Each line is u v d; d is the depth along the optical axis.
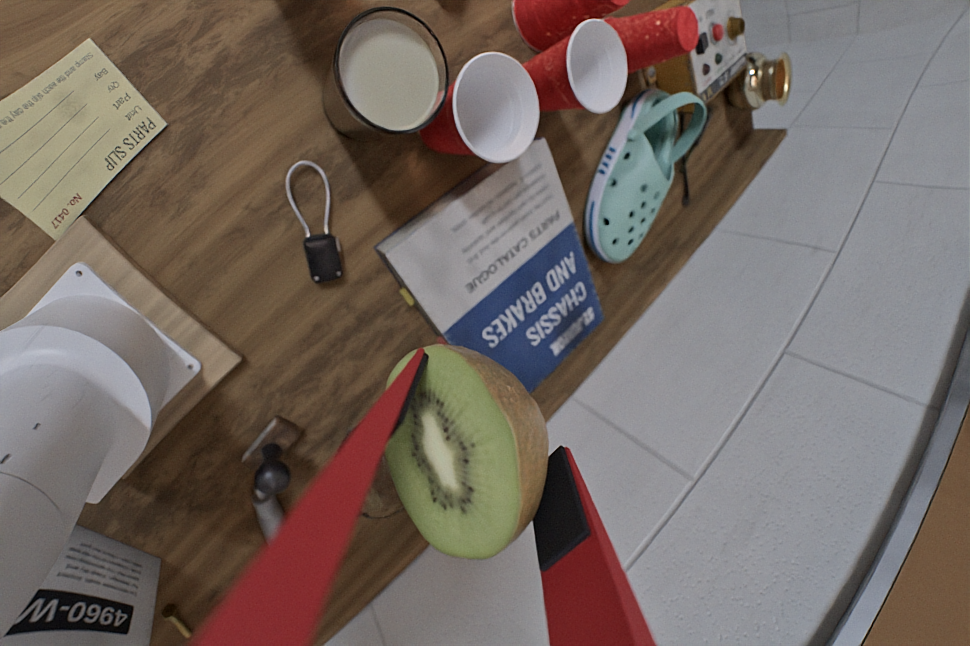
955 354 0.279
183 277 0.264
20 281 0.187
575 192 0.465
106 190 0.214
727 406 0.385
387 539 0.450
